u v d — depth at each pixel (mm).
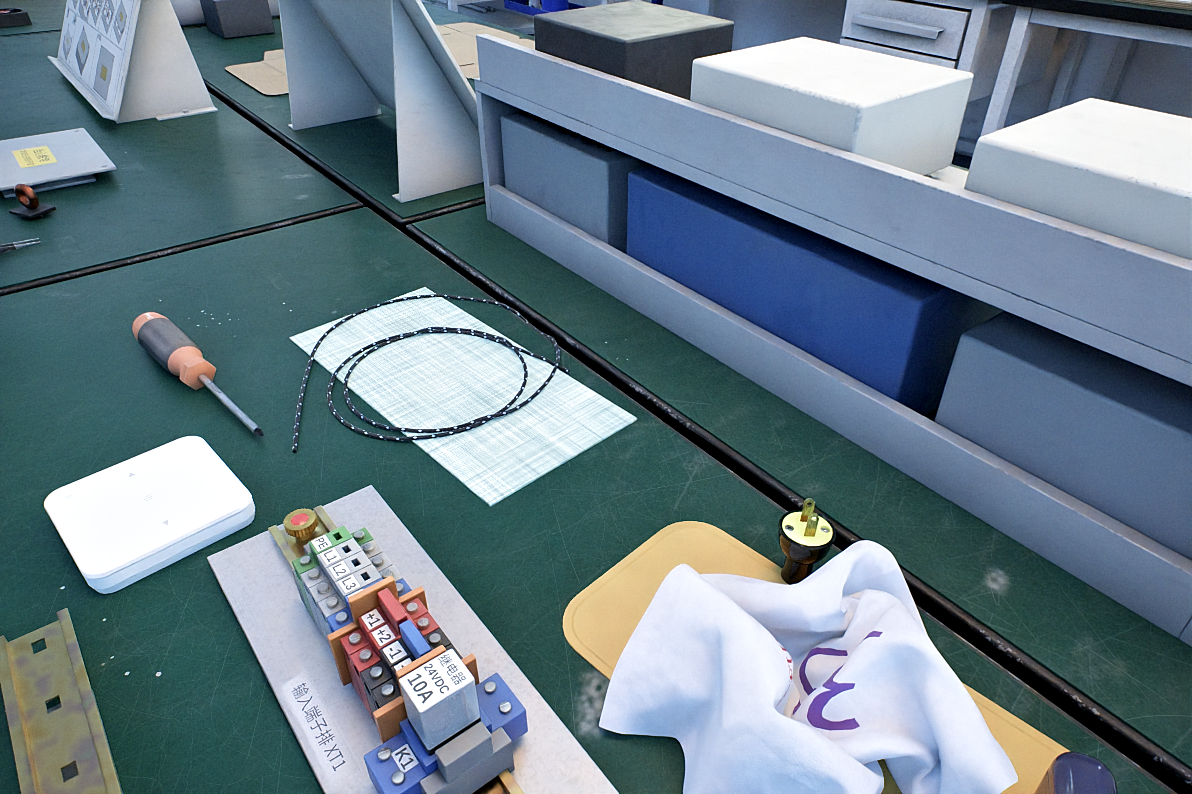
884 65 597
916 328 543
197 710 425
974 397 525
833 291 586
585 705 426
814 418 631
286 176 1064
